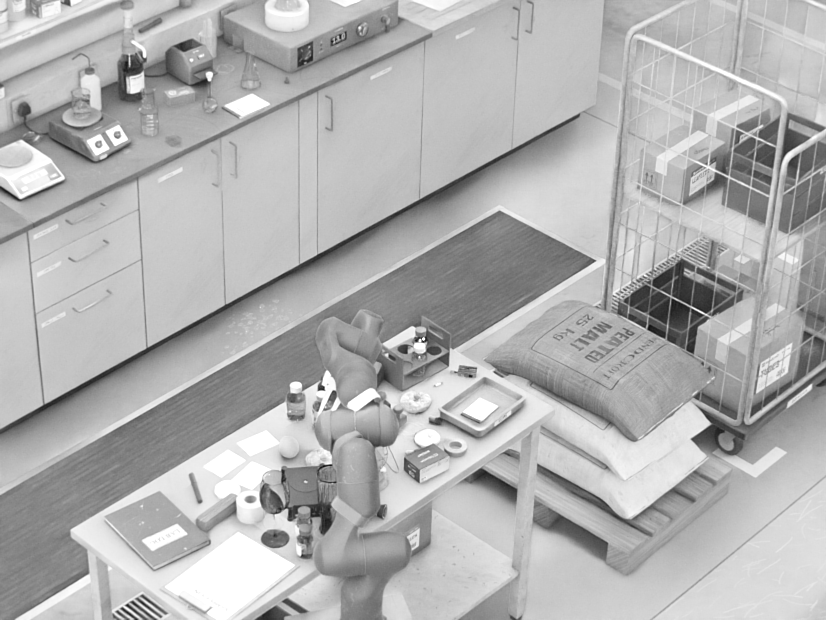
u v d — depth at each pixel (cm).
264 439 599.3
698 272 766.3
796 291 825.0
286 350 780.7
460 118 851.4
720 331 724.9
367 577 528.9
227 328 791.9
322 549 521.8
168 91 752.2
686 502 696.1
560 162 902.0
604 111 941.1
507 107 873.8
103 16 762.4
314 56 780.0
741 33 733.0
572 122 931.6
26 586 667.9
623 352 681.3
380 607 535.1
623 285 824.5
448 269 829.5
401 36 801.8
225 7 793.5
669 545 695.8
